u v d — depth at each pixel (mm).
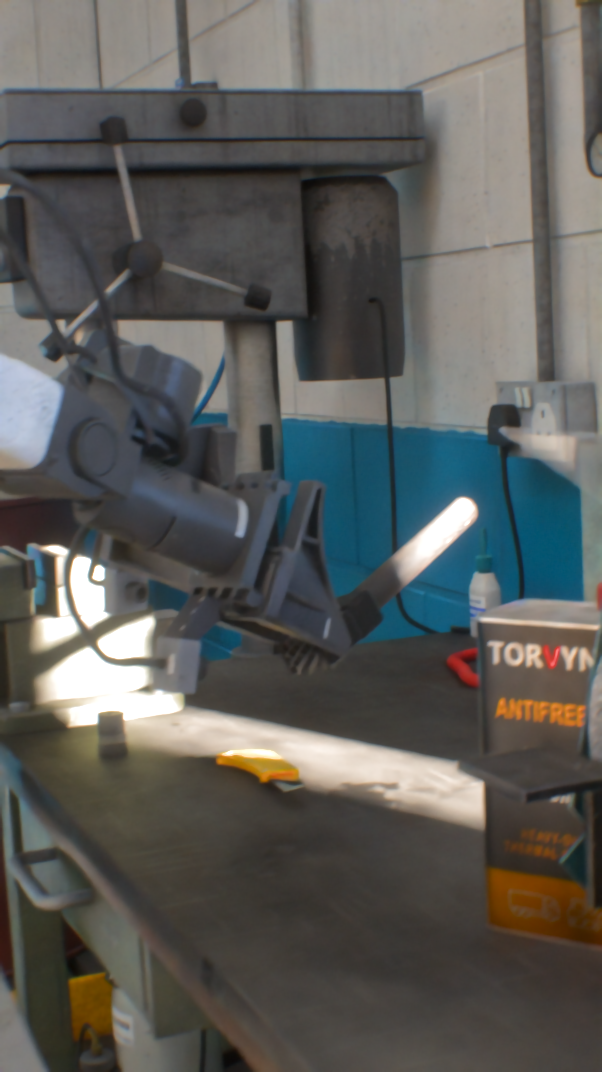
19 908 1693
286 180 2021
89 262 962
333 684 1682
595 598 1358
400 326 2114
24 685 1561
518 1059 799
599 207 1756
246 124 1963
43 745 1491
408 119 2042
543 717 934
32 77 3458
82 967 3005
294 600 1084
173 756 1426
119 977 1287
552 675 926
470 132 2007
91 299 1945
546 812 942
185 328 3141
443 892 1044
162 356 1053
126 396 1020
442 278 2118
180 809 1263
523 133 1889
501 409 1867
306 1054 819
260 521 1067
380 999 882
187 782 1339
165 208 1967
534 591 1978
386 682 1677
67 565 1094
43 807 1353
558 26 1795
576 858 779
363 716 1535
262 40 2617
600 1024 834
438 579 2221
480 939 960
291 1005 881
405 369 2251
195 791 1311
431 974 912
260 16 2615
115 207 1944
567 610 966
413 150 2049
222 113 1950
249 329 2059
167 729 1526
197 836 1192
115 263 1937
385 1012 864
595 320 1788
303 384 2605
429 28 2078
